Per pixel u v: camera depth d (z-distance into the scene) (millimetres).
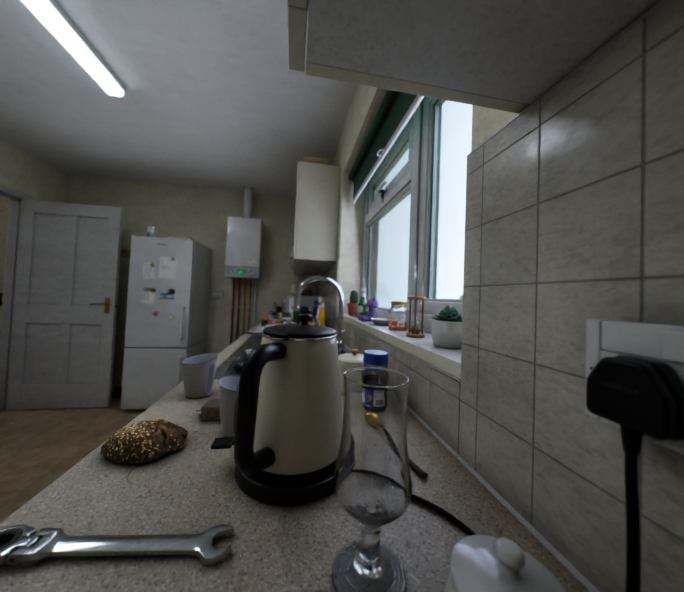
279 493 337
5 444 1922
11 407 2438
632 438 188
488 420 393
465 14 242
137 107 1837
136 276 2500
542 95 327
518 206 357
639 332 200
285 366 368
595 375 206
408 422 582
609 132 255
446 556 280
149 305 2514
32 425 2196
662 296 213
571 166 289
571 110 292
